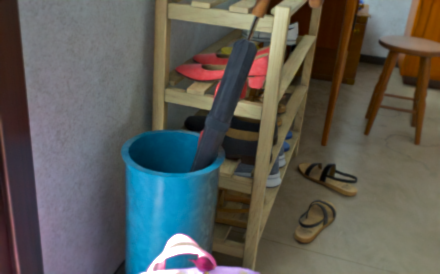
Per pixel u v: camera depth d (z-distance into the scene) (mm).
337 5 2425
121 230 1131
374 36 3396
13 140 663
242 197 1358
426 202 1682
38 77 711
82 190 909
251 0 1062
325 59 2926
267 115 1029
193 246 654
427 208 1645
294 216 1534
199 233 896
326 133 2034
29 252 754
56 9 721
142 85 1084
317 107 2513
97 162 946
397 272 1316
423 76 2064
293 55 1428
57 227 847
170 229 865
